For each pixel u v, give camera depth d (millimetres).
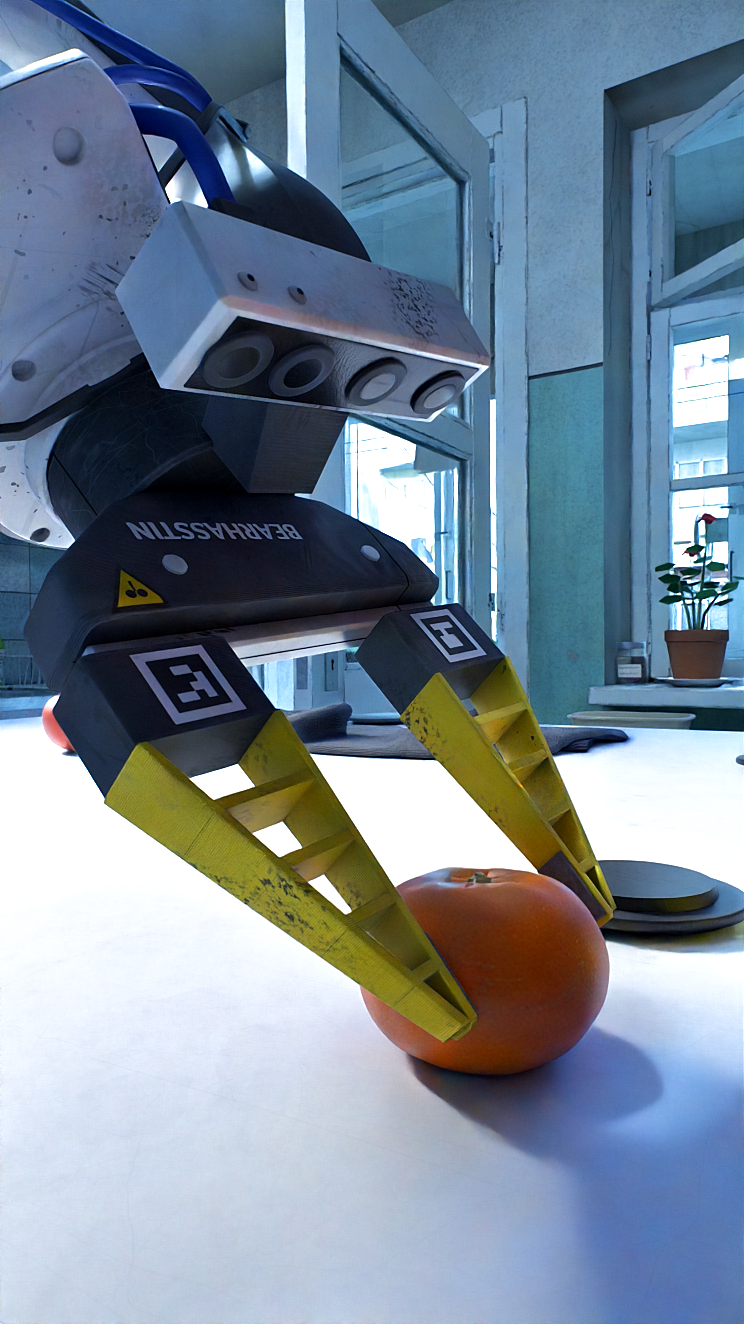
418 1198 145
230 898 320
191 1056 196
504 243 2238
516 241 2220
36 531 265
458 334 222
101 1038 205
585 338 2142
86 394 221
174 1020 215
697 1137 162
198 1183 149
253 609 209
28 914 304
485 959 177
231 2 2314
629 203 2281
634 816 470
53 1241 136
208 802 163
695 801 515
